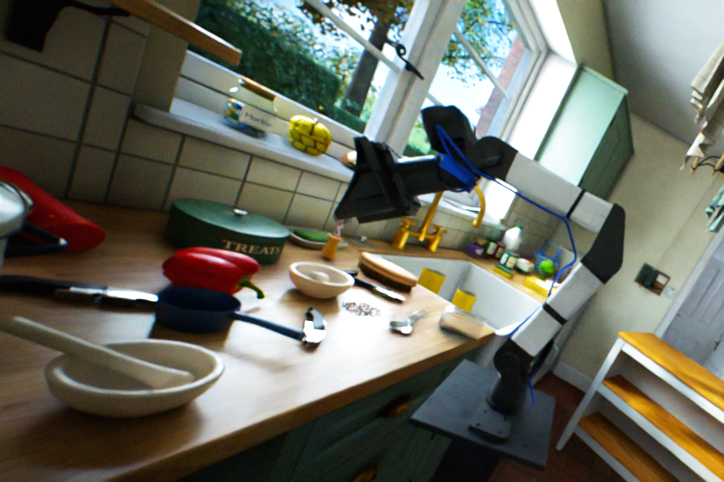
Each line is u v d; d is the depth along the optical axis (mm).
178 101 657
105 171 533
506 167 499
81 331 352
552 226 2655
